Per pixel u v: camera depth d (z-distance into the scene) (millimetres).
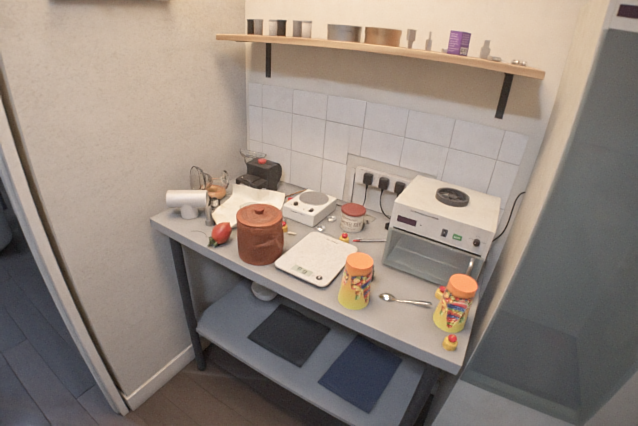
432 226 860
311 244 1024
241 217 914
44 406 1245
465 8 859
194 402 1383
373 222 1201
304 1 1093
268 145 1424
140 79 958
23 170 825
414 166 1126
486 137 966
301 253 980
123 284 1124
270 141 1410
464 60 751
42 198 813
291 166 1404
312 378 1231
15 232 2357
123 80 911
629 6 438
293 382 1210
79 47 773
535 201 724
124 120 956
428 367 774
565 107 652
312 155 1330
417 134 1077
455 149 1033
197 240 1030
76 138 845
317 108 1232
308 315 1522
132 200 1066
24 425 1157
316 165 1336
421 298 864
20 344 1500
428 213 852
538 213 649
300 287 876
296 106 1275
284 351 1328
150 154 1076
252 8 1205
